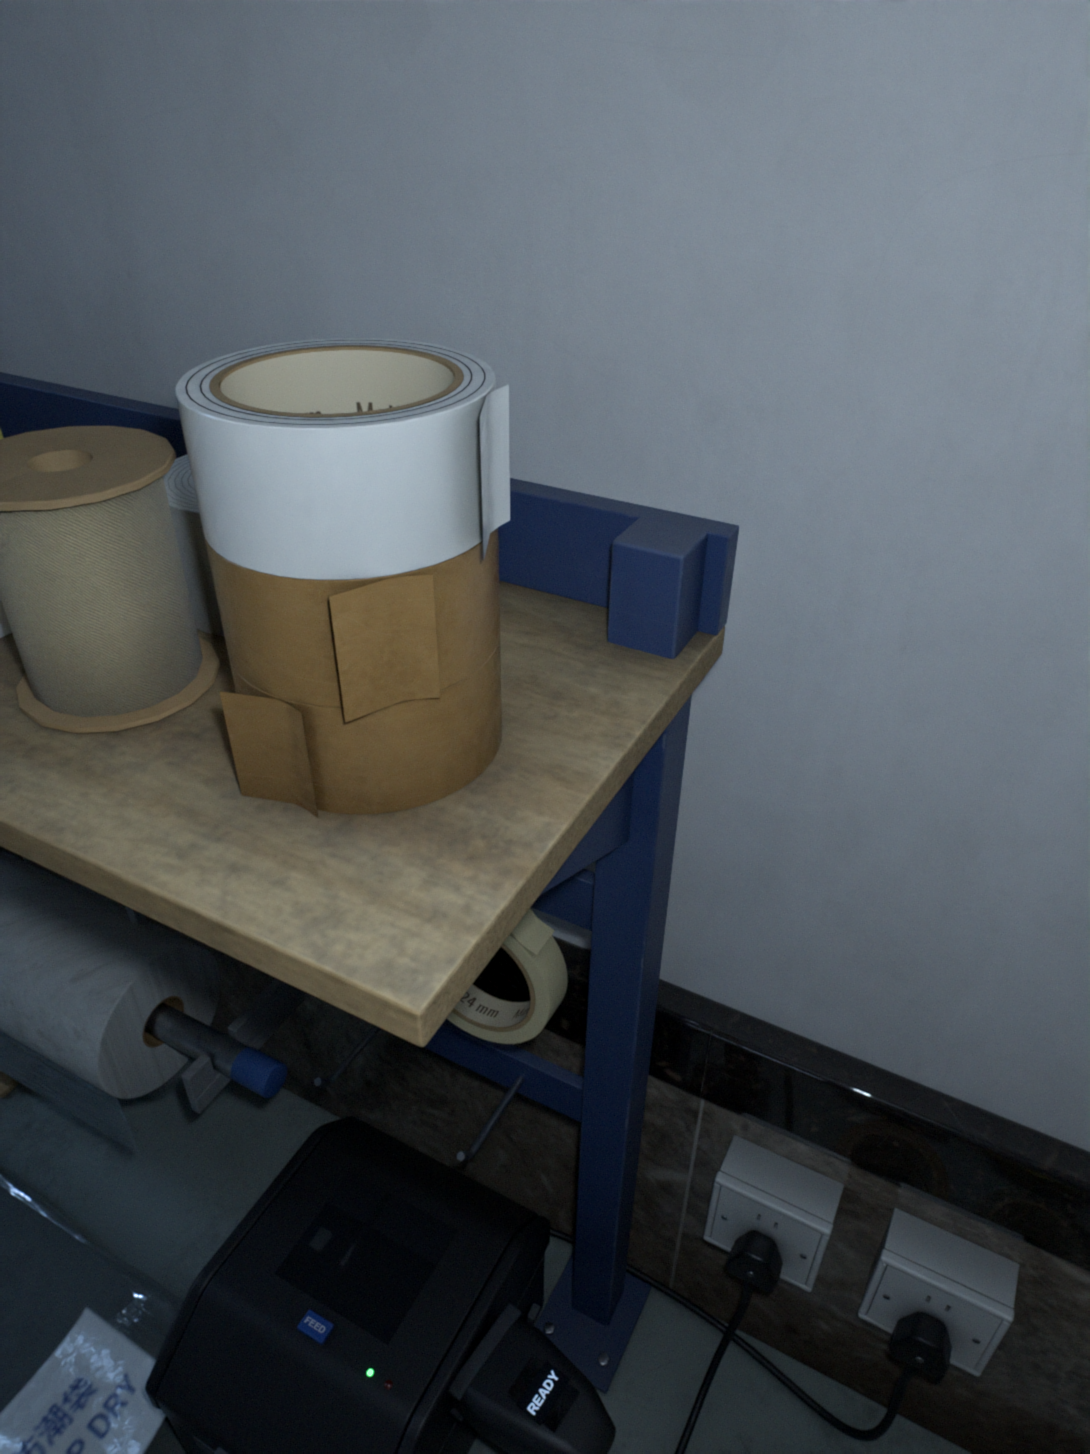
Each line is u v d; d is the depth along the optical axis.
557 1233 0.906
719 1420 0.790
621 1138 0.683
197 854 0.347
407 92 0.483
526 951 0.557
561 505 0.480
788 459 0.487
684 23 0.413
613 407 0.516
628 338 0.494
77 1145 0.980
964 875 0.561
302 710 0.341
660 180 0.449
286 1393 0.668
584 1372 0.813
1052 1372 0.717
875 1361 0.818
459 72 0.467
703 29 0.411
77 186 0.611
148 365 0.660
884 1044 0.657
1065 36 0.359
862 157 0.407
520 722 0.416
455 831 0.359
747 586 0.533
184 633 0.421
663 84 0.428
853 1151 0.682
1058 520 0.442
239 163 0.548
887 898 0.595
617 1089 0.656
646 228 0.463
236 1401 0.675
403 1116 0.996
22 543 0.365
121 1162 0.966
